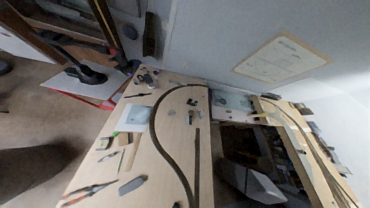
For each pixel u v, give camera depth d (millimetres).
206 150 781
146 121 732
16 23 1080
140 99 810
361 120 1204
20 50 1348
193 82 1153
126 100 765
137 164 588
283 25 587
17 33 1111
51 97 1388
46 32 442
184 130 804
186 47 786
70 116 1353
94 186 479
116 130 640
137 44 1615
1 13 975
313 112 1591
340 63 842
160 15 1183
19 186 747
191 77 1187
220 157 1759
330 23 561
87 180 489
